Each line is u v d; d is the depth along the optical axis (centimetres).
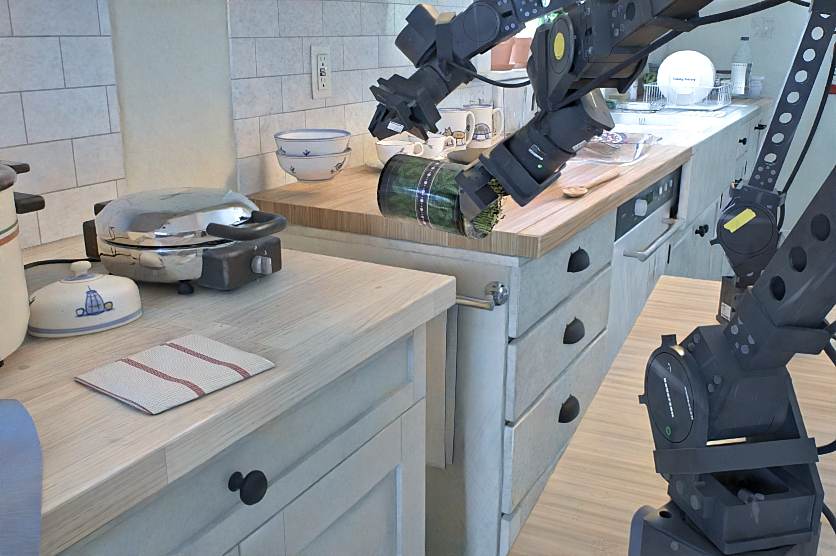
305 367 80.4
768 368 54.1
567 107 78.6
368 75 194.5
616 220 186.9
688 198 237.5
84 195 128.5
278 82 165.8
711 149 259.9
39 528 54.5
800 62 101.3
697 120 309.5
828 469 77.5
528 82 114.1
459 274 140.7
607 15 69.3
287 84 168.4
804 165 437.9
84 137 126.9
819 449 57.9
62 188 124.8
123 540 69.5
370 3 190.8
